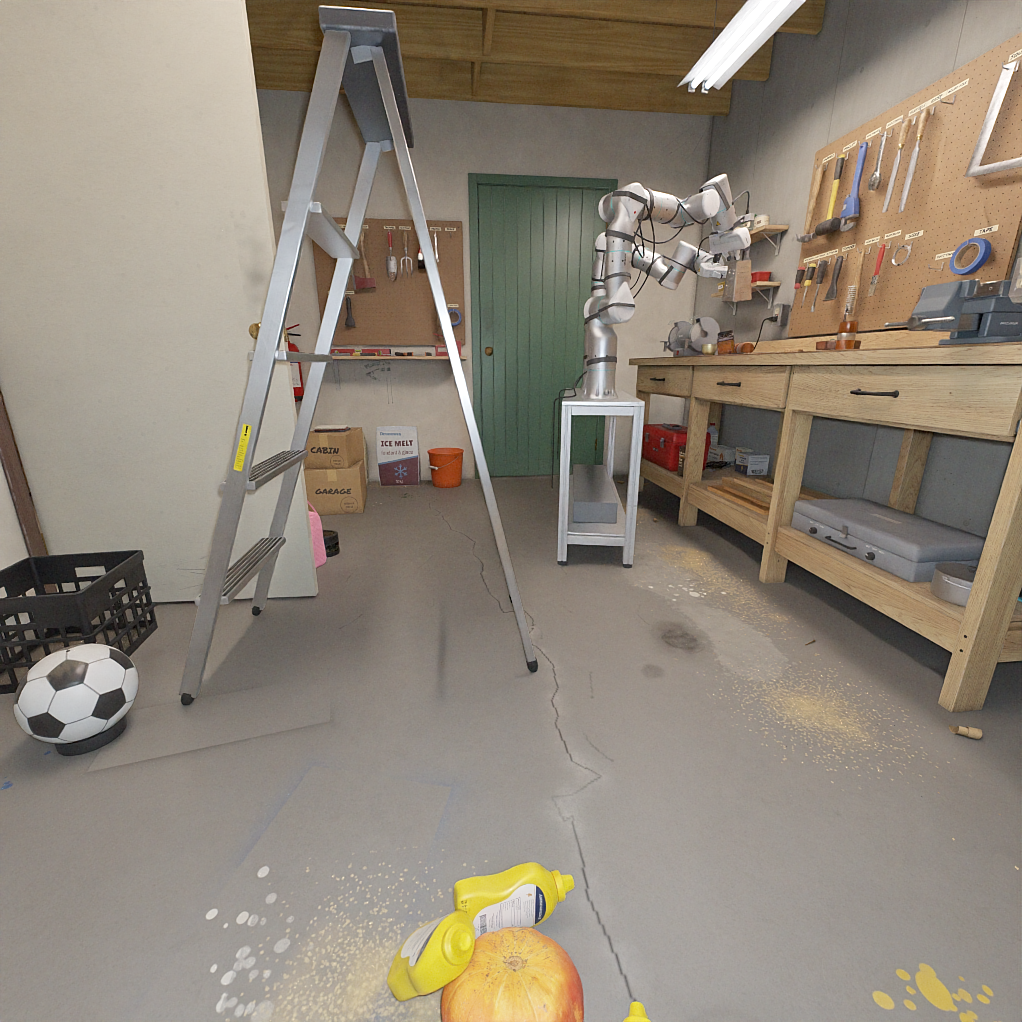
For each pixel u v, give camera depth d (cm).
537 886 74.3
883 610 144.2
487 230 333.8
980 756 109.6
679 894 81.1
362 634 160.1
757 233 269.5
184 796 99.9
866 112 211.2
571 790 101.1
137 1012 66.5
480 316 348.9
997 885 82.4
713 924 76.8
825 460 241.4
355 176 315.9
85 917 78.0
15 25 130.9
